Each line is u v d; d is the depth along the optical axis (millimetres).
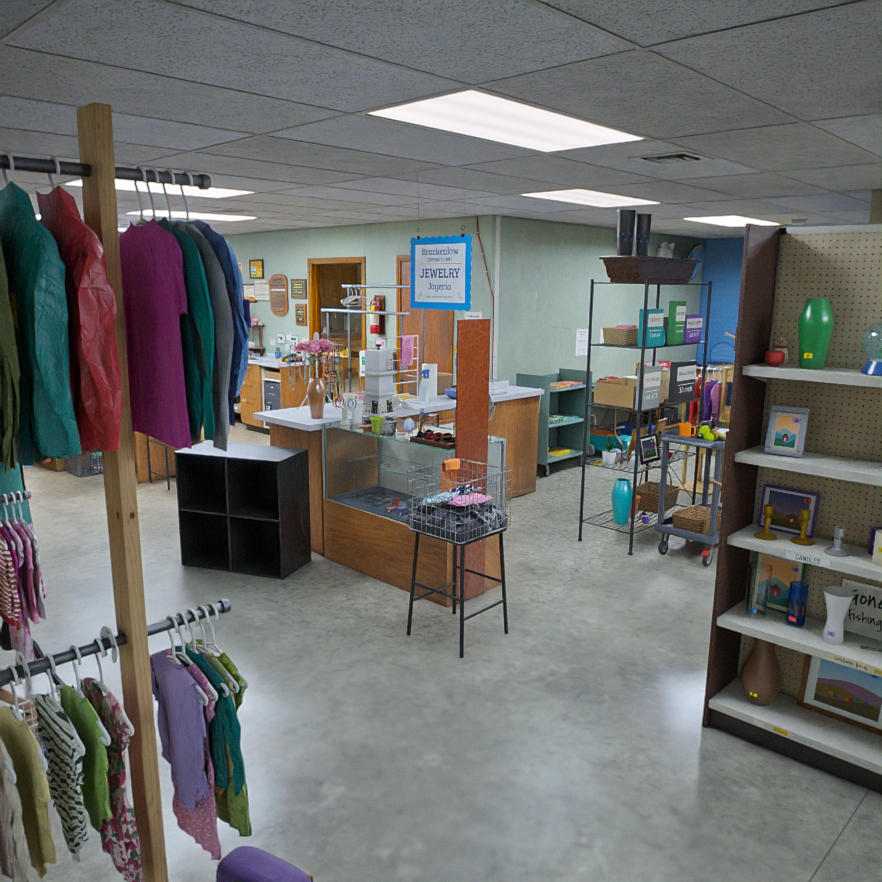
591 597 4548
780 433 2944
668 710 3331
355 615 4274
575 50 2059
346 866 2414
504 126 3098
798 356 2998
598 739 3115
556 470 7672
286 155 3809
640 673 3653
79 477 7209
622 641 3984
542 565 5065
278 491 4664
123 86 2458
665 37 1940
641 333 5061
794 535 3063
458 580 4397
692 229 8409
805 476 3042
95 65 2219
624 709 3339
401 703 3376
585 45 2015
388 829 2584
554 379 7855
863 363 2836
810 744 2894
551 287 7711
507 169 4221
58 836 2519
